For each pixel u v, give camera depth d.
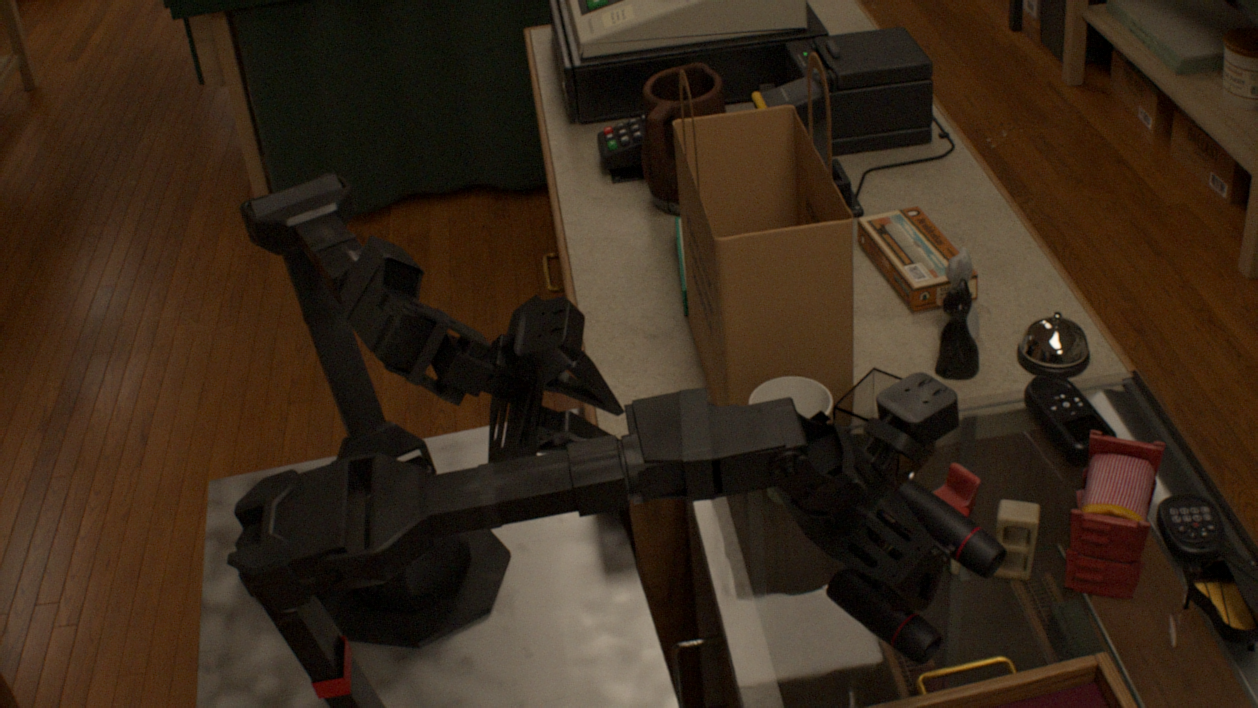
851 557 0.945
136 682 2.496
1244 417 2.816
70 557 2.811
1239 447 2.739
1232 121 3.394
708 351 1.511
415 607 1.409
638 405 0.916
